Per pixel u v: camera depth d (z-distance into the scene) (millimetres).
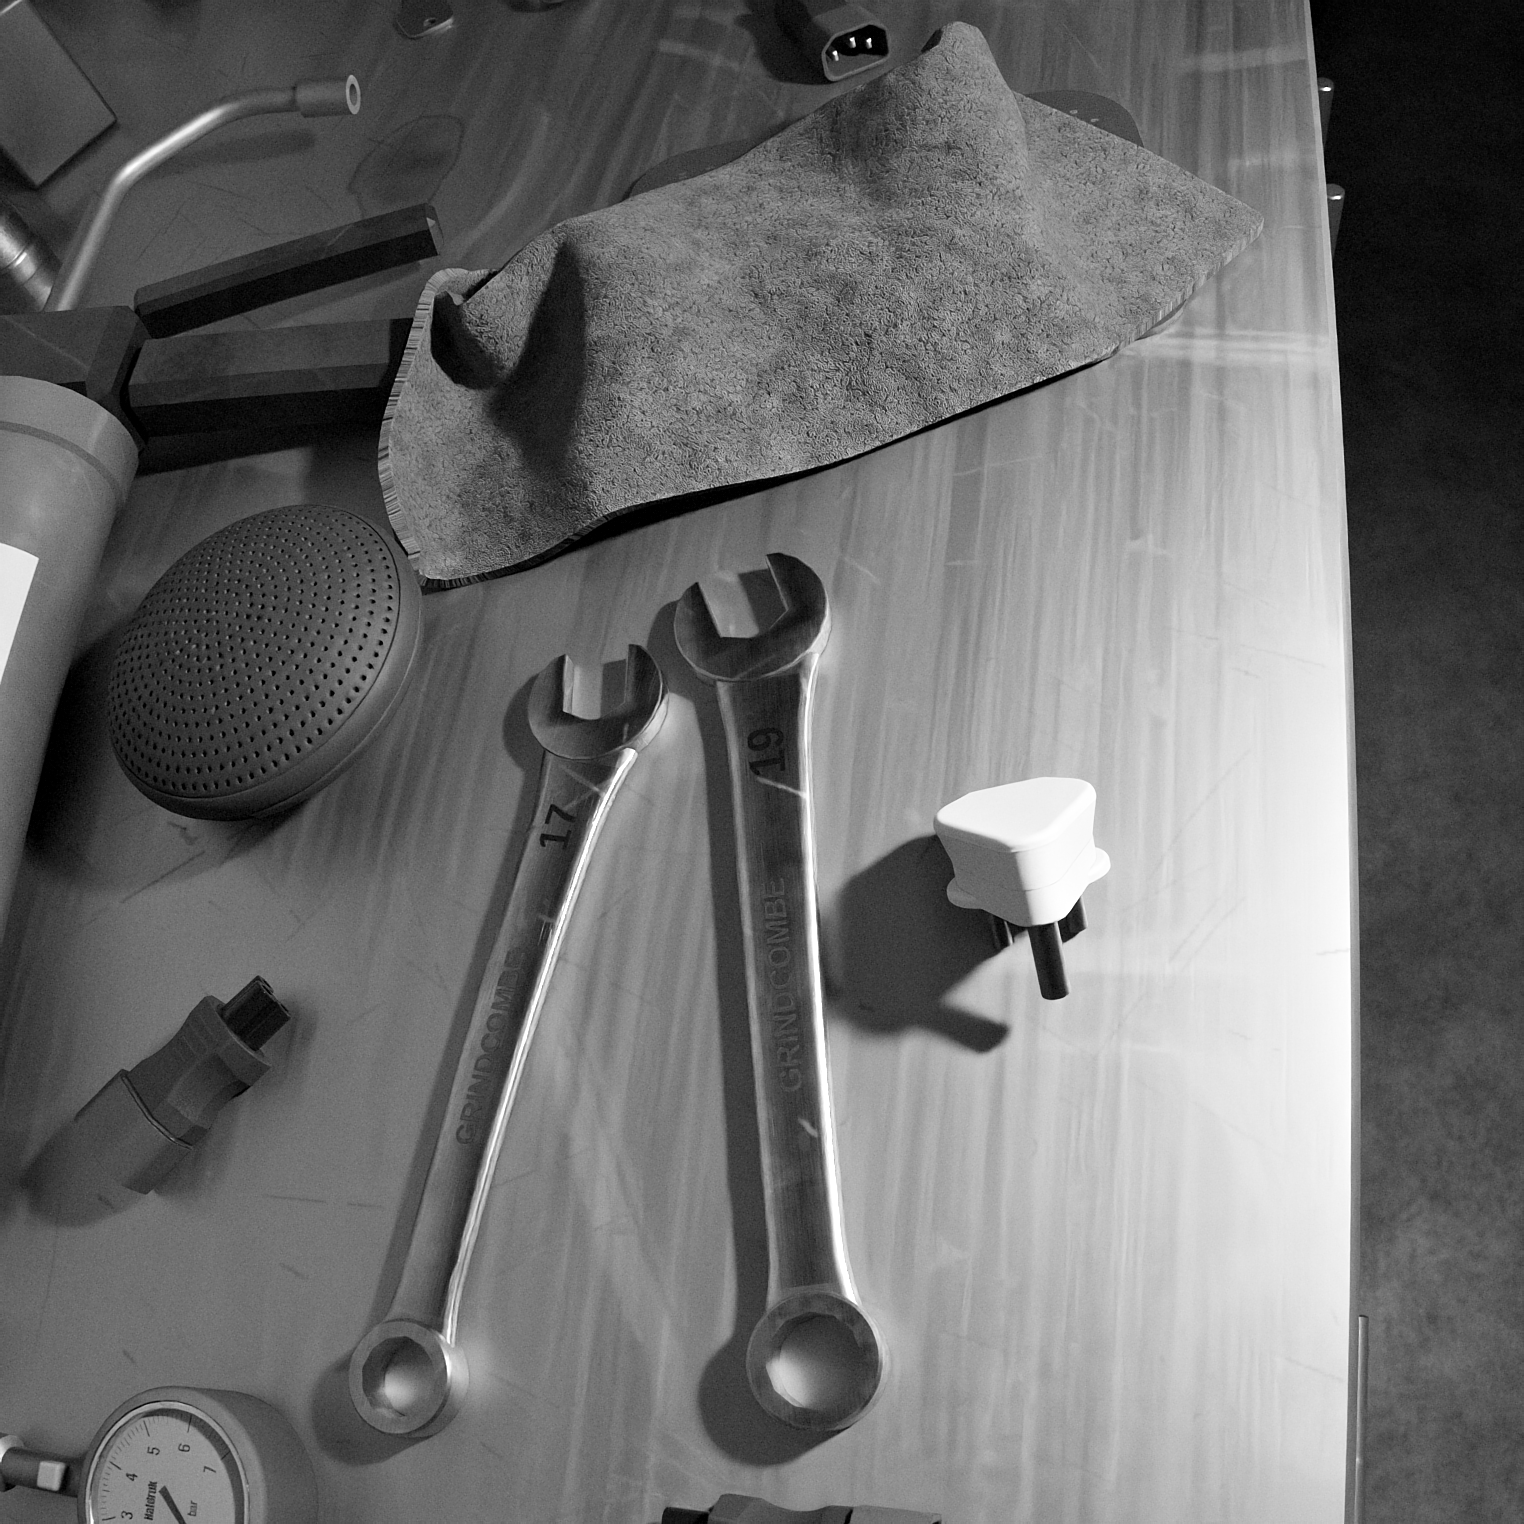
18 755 329
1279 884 340
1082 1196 318
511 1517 298
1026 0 452
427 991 336
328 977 338
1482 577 1409
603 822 345
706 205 386
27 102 424
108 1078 331
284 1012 326
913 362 370
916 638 363
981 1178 320
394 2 471
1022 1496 298
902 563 370
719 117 434
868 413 375
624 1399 306
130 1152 306
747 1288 313
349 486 387
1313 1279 311
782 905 332
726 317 367
